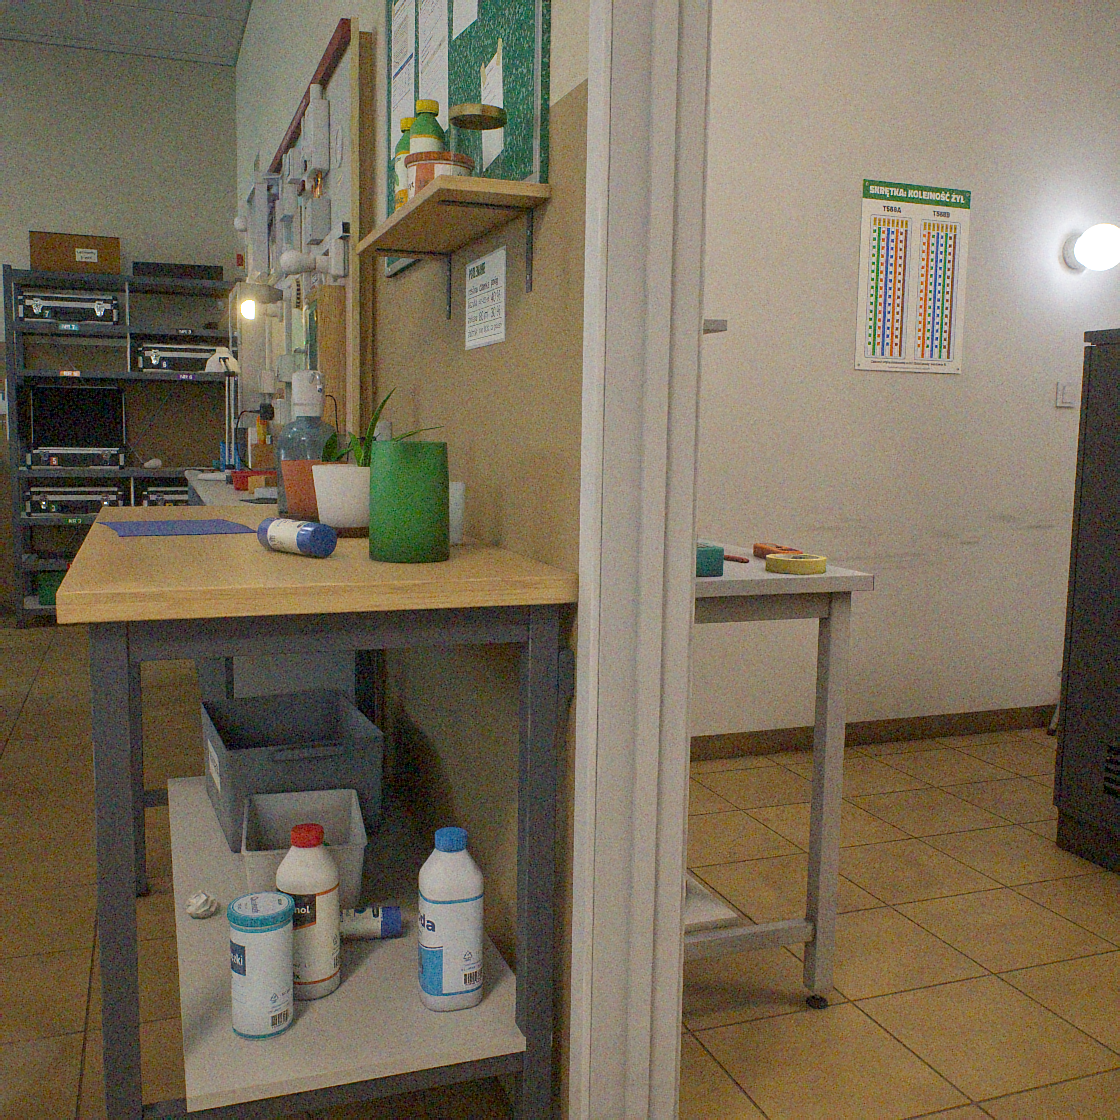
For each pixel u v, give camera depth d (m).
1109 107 3.811
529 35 1.487
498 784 1.746
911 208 3.579
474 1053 1.430
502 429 1.682
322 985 1.539
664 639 1.366
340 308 2.619
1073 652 2.764
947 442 3.737
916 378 3.665
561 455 1.445
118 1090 1.281
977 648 3.879
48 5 5.245
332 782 2.110
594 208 1.289
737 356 3.431
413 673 2.296
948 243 3.642
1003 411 3.802
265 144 4.753
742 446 3.472
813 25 3.392
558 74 1.422
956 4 3.556
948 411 3.724
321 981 1.537
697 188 1.314
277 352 3.987
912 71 3.529
